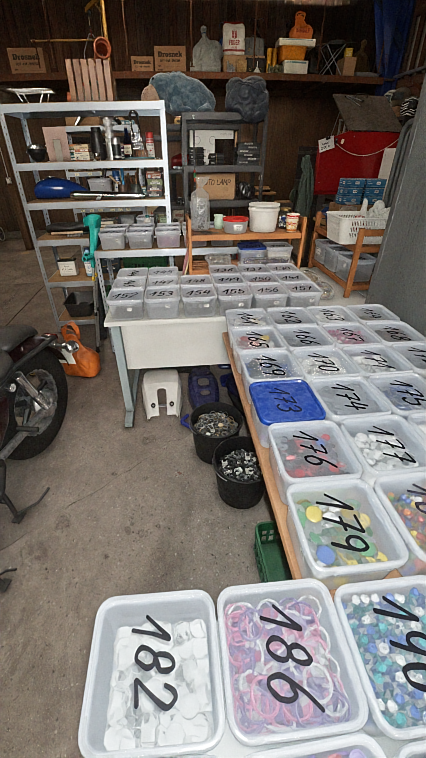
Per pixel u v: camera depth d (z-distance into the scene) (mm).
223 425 1764
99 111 2617
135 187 2830
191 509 1616
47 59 5201
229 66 4995
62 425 2126
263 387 1033
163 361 2014
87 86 2220
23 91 2327
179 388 2190
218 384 2496
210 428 1772
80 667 1099
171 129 3625
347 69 5139
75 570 1373
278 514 787
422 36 4672
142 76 4914
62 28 5296
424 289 1350
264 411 937
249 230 2267
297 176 4742
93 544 1468
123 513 1599
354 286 1993
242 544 1467
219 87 5973
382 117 3904
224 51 5012
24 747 930
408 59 5010
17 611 1240
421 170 1312
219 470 1508
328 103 6254
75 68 2155
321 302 1966
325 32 5631
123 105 2279
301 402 970
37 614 1233
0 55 5406
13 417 1585
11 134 6070
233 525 1544
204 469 1823
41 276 4802
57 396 1968
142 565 1392
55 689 1048
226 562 1401
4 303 3924
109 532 1517
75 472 1808
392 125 3853
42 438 1831
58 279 3012
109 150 2527
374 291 1705
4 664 1100
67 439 2020
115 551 1442
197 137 2856
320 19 5521
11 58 4926
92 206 2634
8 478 1772
